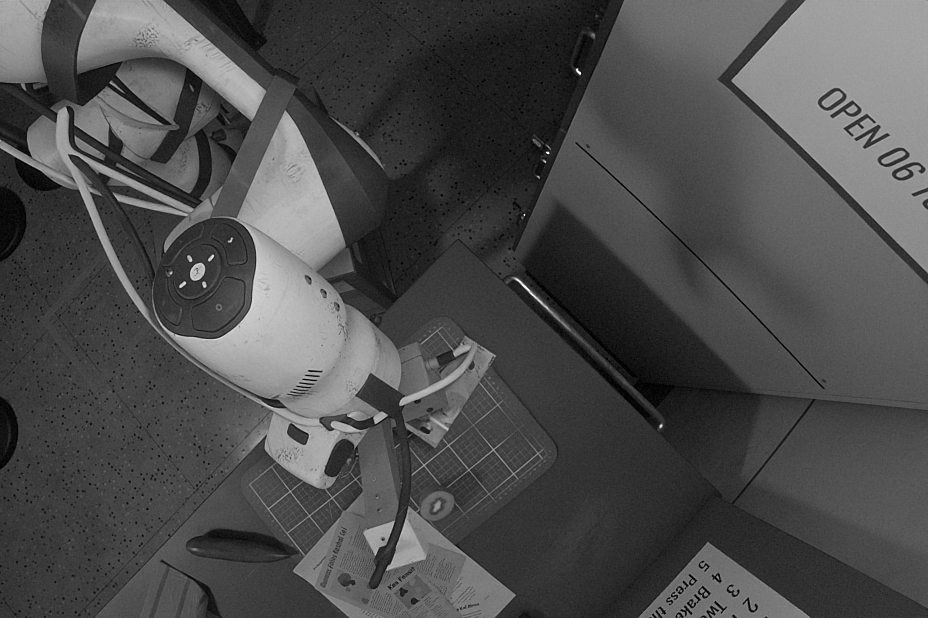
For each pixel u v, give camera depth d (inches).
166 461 63.64
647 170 24.79
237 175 11.78
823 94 13.43
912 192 13.40
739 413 36.63
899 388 20.73
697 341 36.92
